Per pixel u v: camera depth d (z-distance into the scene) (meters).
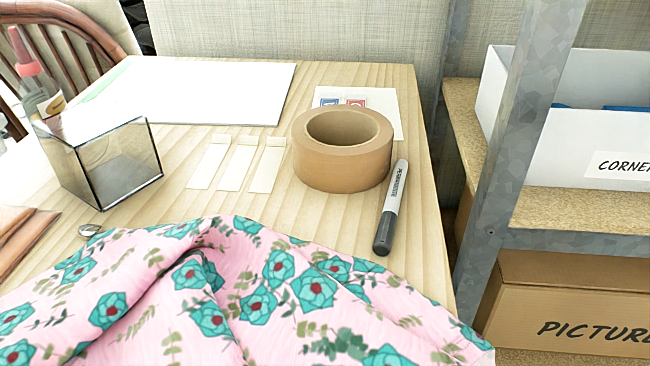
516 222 0.444
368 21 0.702
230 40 0.749
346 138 0.494
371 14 0.695
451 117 0.630
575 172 0.468
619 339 0.600
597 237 0.444
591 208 0.453
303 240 0.373
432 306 0.314
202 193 0.432
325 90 0.623
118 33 0.914
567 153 0.454
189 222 0.328
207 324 0.270
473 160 0.528
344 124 0.483
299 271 0.306
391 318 0.306
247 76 0.660
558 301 0.564
